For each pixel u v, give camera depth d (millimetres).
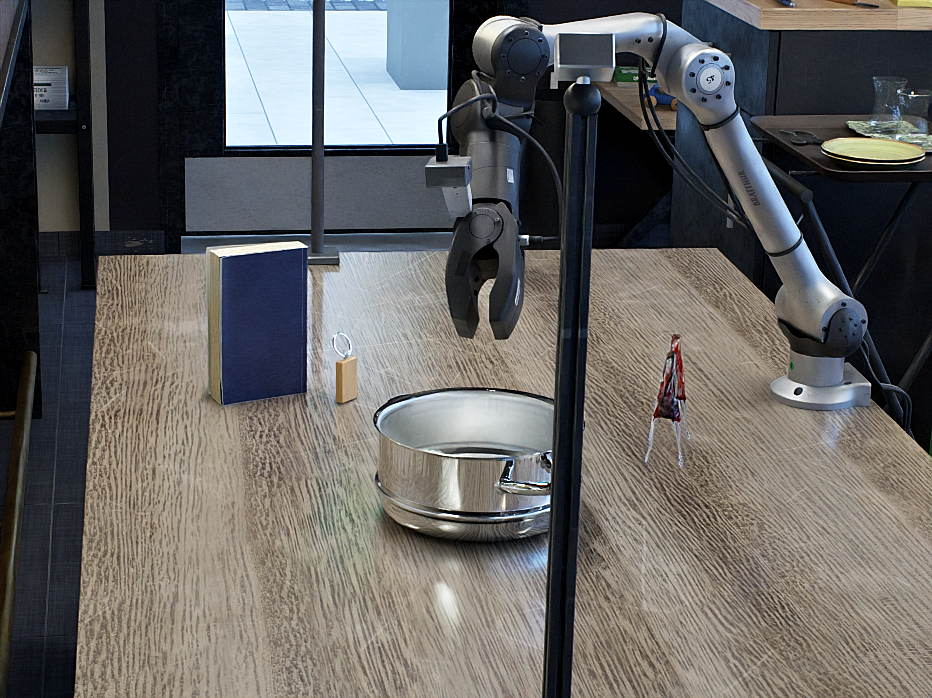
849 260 3925
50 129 5373
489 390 2214
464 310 2155
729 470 2278
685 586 1978
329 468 2251
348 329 2738
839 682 1793
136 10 5661
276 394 2469
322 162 3016
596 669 1805
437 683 1771
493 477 2027
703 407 2477
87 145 5399
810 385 2493
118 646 1822
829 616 1922
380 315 2803
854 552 2068
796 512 2166
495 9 5980
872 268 3854
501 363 2618
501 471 2027
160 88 5731
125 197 5809
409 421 2190
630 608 1927
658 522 2129
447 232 6196
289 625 1872
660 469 2275
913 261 3947
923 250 3944
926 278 3962
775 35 3772
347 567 1999
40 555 3836
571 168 1547
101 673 1771
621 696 1757
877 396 4019
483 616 1902
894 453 2343
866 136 3720
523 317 2813
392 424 2166
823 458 2322
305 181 6038
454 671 1794
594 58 1519
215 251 2405
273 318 2439
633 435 2377
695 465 2290
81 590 1932
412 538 2072
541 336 2732
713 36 4123
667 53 2325
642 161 6024
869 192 3891
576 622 1895
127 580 1956
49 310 5323
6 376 4499
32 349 4491
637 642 1858
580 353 1592
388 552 2037
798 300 2465
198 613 1891
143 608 1898
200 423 2376
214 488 2186
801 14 3766
